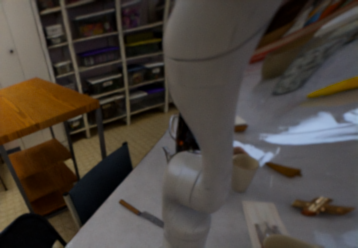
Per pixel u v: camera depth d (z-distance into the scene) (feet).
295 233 2.008
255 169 2.238
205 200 1.180
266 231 2.047
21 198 7.611
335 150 2.746
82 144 9.667
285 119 3.526
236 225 2.228
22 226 2.837
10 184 8.411
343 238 1.937
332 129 3.058
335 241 1.922
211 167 1.040
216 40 0.673
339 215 2.097
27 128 3.163
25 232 2.857
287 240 1.603
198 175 1.192
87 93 8.876
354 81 3.569
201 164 1.210
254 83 4.969
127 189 2.991
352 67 4.126
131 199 2.830
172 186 1.300
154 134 9.041
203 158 1.045
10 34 6.800
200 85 0.786
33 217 2.889
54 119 3.255
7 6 6.404
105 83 8.816
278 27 9.404
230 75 0.745
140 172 3.211
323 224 2.043
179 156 1.304
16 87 5.347
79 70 8.222
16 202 7.497
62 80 9.206
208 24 0.656
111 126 10.405
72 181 6.292
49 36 7.257
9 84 7.762
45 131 9.149
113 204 2.828
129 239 2.376
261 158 2.918
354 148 2.712
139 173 3.199
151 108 11.054
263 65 4.832
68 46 7.796
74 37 8.310
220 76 0.743
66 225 6.227
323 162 2.635
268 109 3.908
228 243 2.102
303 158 2.751
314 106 3.589
